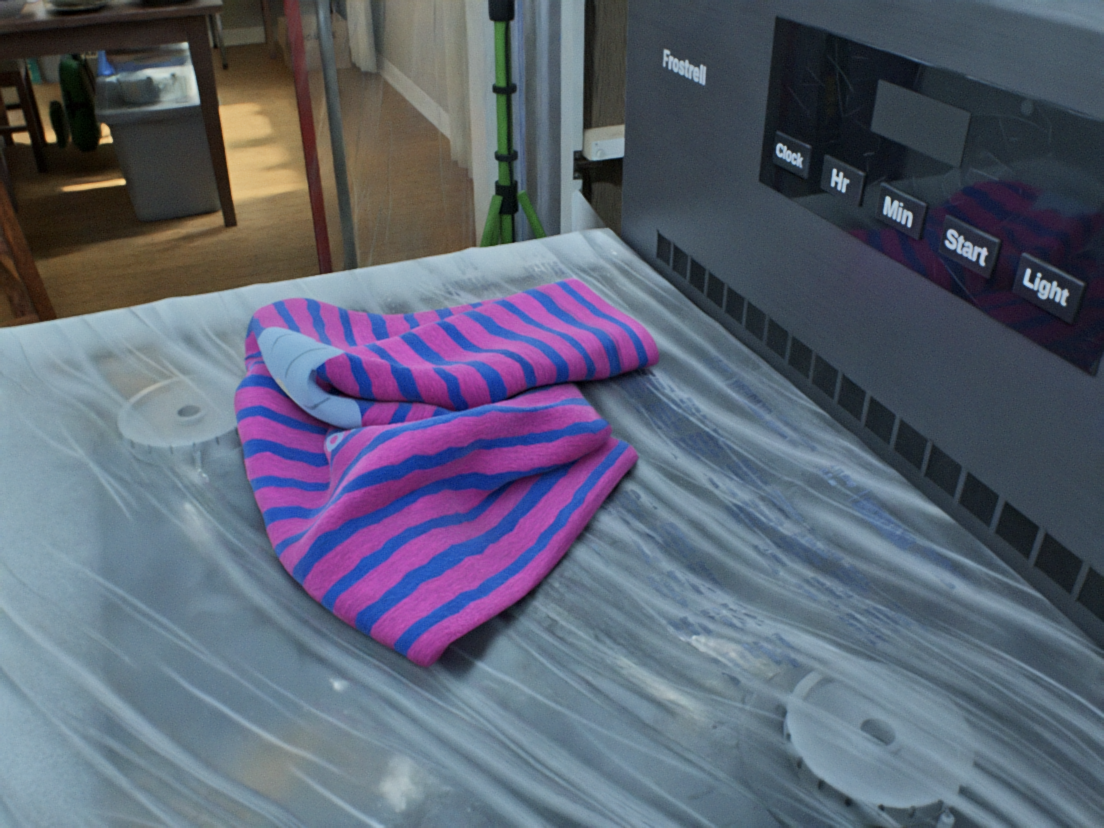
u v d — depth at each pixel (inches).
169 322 31.55
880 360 24.07
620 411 27.61
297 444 24.25
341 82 203.05
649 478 24.92
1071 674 19.20
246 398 24.53
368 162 157.58
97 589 21.53
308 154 83.55
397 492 22.06
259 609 20.99
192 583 21.69
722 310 30.81
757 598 21.18
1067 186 17.71
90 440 26.57
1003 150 18.94
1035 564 20.54
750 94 26.88
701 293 31.99
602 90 59.65
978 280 20.31
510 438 23.73
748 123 27.29
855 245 24.03
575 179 60.57
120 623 20.63
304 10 239.38
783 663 19.58
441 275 34.43
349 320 28.81
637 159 34.27
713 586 21.40
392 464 21.80
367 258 124.50
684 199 31.71
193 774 17.41
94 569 22.09
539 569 21.60
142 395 27.12
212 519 23.62
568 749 17.86
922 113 20.76
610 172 62.72
